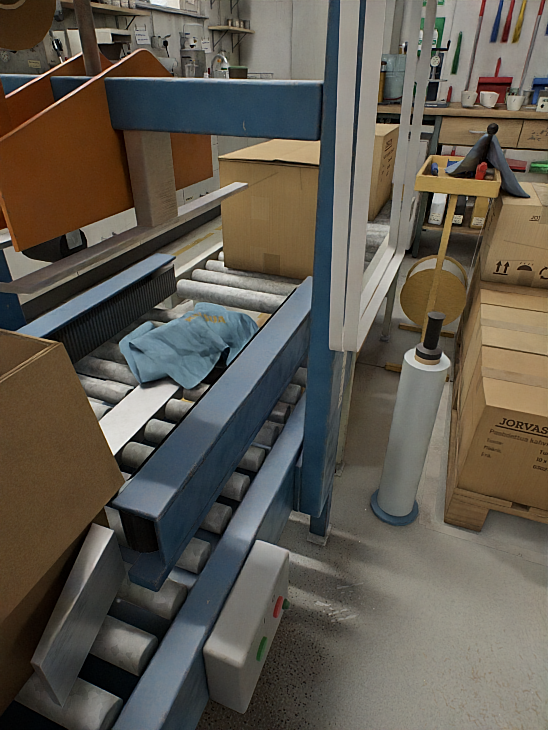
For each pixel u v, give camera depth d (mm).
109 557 439
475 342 1455
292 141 1378
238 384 633
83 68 557
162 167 565
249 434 654
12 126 487
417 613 1097
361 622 1077
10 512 326
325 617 1086
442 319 1008
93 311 906
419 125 579
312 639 1044
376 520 1322
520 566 1204
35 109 508
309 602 1117
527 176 4471
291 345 764
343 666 998
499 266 1669
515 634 1058
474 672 990
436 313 1018
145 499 463
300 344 817
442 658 1013
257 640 479
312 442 647
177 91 473
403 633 1057
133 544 491
